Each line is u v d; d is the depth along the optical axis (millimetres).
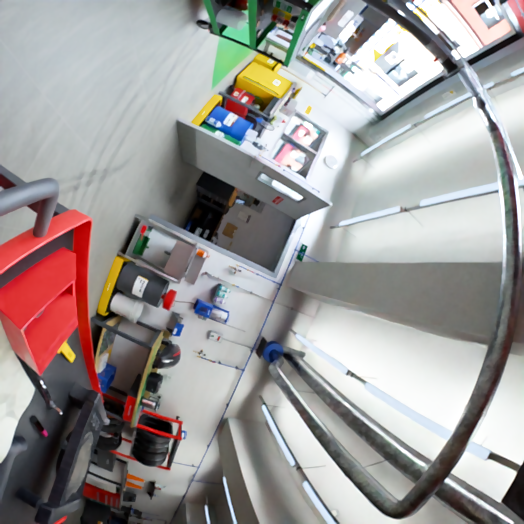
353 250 3236
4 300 99
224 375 2873
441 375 1229
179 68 1166
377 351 1987
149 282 2152
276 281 3188
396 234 2477
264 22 851
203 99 2038
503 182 660
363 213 3384
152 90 1078
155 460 1850
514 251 557
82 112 616
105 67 543
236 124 2432
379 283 1553
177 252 2244
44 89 304
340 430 1796
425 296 1117
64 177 745
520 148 932
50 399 201
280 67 2840
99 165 1030
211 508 2439
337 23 1574
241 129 2469
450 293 956
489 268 761
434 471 415
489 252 1227
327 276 2311
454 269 985
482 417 411
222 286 2816
